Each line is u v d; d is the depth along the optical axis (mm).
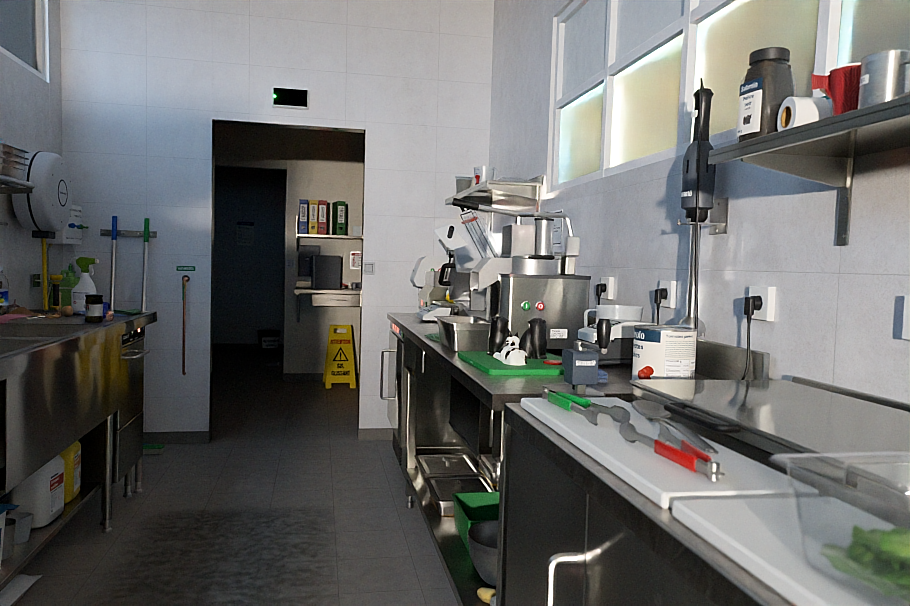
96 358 2764
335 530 3237
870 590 655
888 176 1471
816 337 1666
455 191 4877
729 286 2014
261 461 4297
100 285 4511
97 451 3196
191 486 3804
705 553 774
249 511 3451
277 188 9399
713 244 2099
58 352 2310
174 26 4498
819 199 1666
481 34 4844
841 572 691
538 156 3790
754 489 940
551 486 1297
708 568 755
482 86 4867
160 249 4561
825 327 1637
